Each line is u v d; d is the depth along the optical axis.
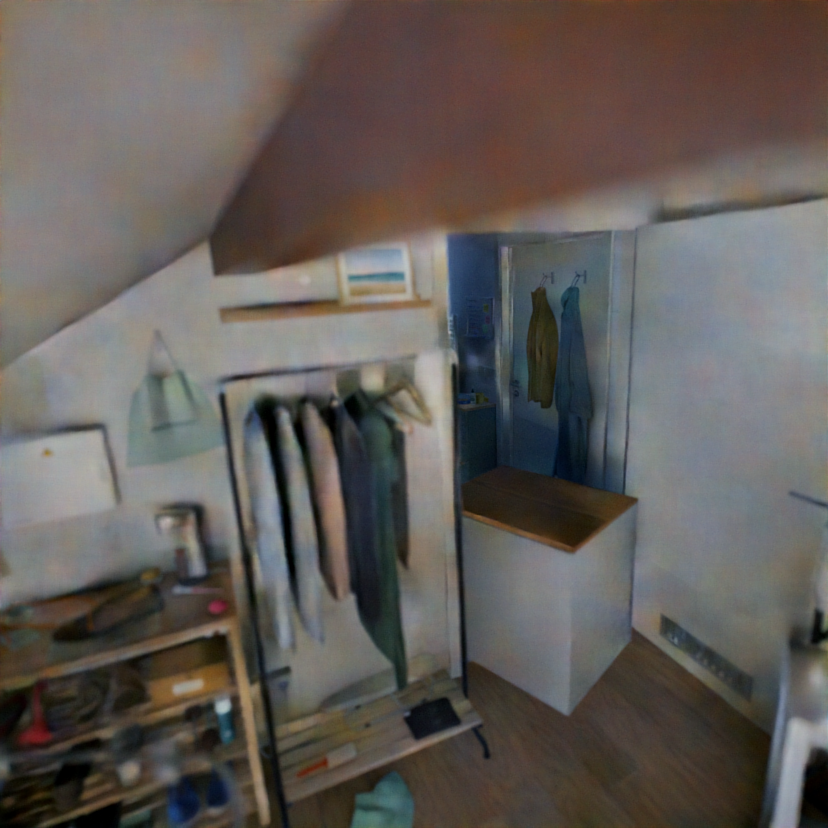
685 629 2.421
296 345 1.894
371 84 0.267
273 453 1.810
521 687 2.397
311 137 0.385
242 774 2.061
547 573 2.152
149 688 1.629
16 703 1.691
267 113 0.493
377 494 1.671
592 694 2.348
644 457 2.512
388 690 2.056
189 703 1.663
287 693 2.175
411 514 2.227
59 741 1.547
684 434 2.275
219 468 1.879
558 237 3.070
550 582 2.151
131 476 1.773
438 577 2.349
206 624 1.570
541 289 3.308
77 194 0.362
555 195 0.262
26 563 1.705
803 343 1.766
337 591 1.603
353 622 2.227
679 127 0.143
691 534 2.314
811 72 0.106
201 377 1.793
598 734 2.146
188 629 1.551
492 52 0.170
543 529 2.226
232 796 1.015
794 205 1.733
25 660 1.459
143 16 0.199
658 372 2.361
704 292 2.089
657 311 2.319
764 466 1.954
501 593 2.359
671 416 2.327
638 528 2.615
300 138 0.416
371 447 1.690
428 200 0.254
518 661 2.375
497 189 0.233
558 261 3.256
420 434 2.164
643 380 2.454
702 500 2.234
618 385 2.665
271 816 1.891
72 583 1.771
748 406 1.981
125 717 1.621
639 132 0.146
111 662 1.874
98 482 1.661
